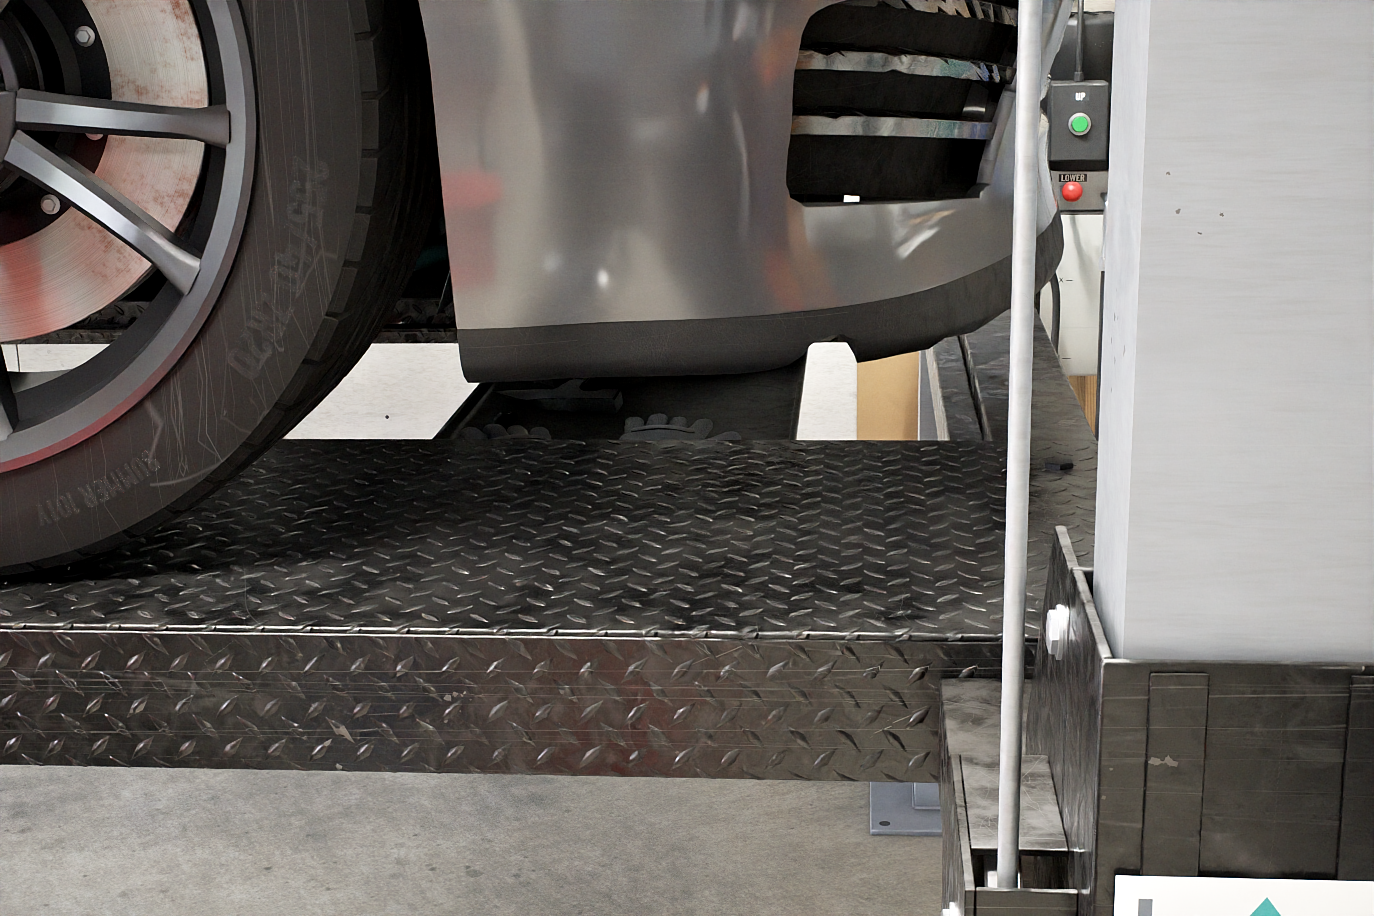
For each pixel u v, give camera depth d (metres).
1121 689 0.792
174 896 3.553
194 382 1.345
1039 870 1.058
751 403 2.332
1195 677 0.784
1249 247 0.749
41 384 1.404
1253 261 0.750
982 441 1.753
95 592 1.396
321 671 1.324
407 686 1.321
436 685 1.319
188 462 1.361
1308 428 0.766
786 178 1.416
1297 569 0.781
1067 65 3.384
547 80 1.292
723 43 1.305
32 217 1.453
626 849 3.696
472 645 1.307
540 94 1.295
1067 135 3.350
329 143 1.290
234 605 1.362
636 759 1.318
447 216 1.331
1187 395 0.767
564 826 3.798
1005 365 2.111
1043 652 1.039
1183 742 0.792
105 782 4.046
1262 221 0.746
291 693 1.331
